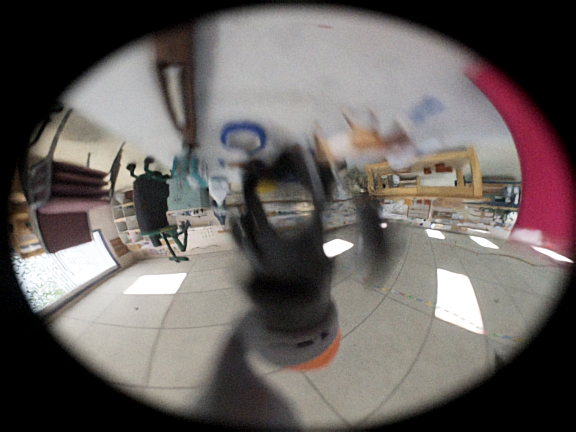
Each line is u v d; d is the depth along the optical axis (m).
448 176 0.731
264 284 0.051
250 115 0.087
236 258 1.794
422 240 1.641
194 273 1.076
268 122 0.116
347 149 0.119
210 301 0.616
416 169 0.767
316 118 0.107
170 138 0.069
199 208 1.339
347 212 4.259
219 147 0.175
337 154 0.137
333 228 3.538
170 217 1.271
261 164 0.055
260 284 0.051
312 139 0.177
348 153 0.129
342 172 2.004
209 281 0.976
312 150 0.050
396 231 2.739
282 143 0.051
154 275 0.652
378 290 0.733
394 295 0.568
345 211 4.166
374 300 0.603
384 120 0.073
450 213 1.460
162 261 1.120
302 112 0.090
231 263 1.583
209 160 0.231
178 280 0.791
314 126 0.135
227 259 1.720
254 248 0.063
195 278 0.961
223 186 0.452
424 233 2.037
